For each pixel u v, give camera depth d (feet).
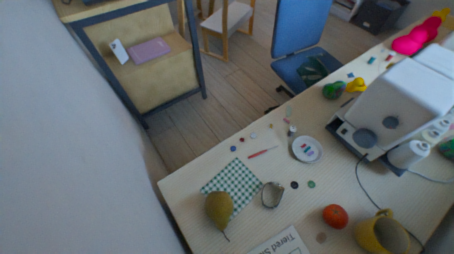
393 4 7.375
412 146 1.665
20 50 0.932
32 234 0.443
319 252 1.638
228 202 1.645
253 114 5.402
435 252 1.713
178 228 2.030
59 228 0.527
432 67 1.579
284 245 1.645
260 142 2.216
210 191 1.901
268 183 1.935
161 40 4.289
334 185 1.957
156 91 4.515
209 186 1.928
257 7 8.764
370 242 1.493
